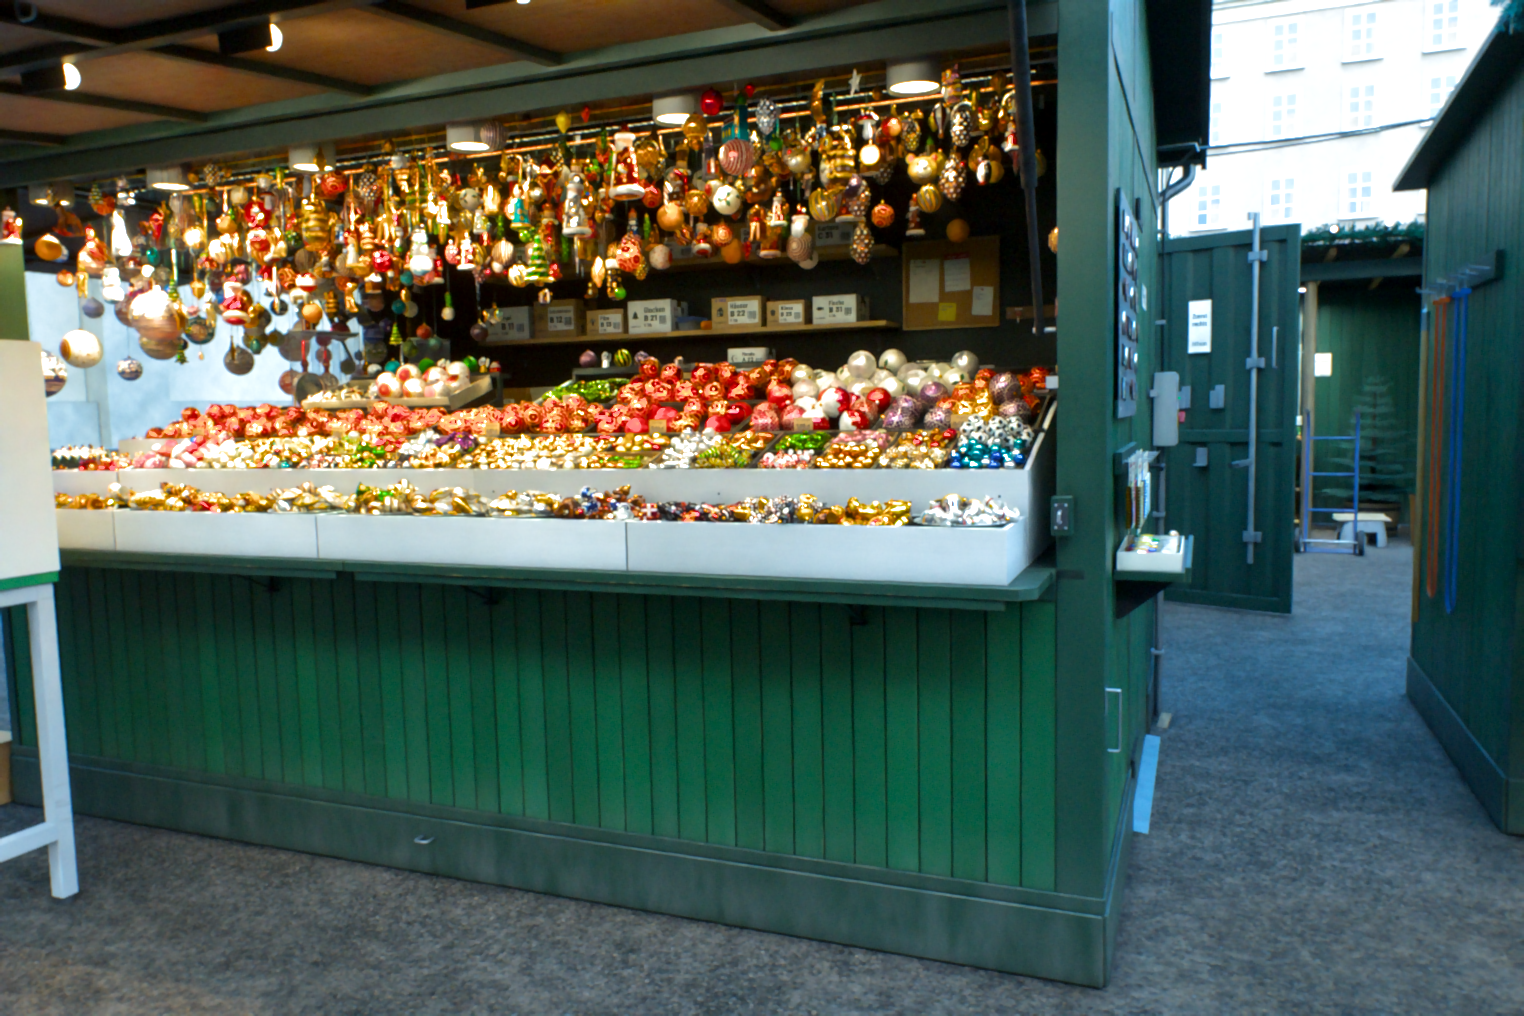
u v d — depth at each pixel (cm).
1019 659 235.2
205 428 362.0
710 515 238.6
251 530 280.9
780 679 256.5
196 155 308.3
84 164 325.1
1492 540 331.9
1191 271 646.8
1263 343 620.5
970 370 302.9
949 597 211.6
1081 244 222.0
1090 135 219.4
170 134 301.5
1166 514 669.8
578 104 263.5
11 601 272.6
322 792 312.7
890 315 488.3
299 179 330.0
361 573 266.4
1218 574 649.1
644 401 301.9
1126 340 257.9
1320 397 1052.3
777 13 225.6
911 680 244.6
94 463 338.9
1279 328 615.6
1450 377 392.5
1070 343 224.6
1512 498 311.0
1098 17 216.7
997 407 263.5
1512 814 309.6
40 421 277.2
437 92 268.0
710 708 264.1
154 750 338.2
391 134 316.8
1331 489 996.7
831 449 255.3
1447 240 400.9
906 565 216.6
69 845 287.6
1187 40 385.8
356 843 308.8
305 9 192.7
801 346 505.3
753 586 226.9
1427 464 430.3
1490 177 341.1
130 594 335.7
